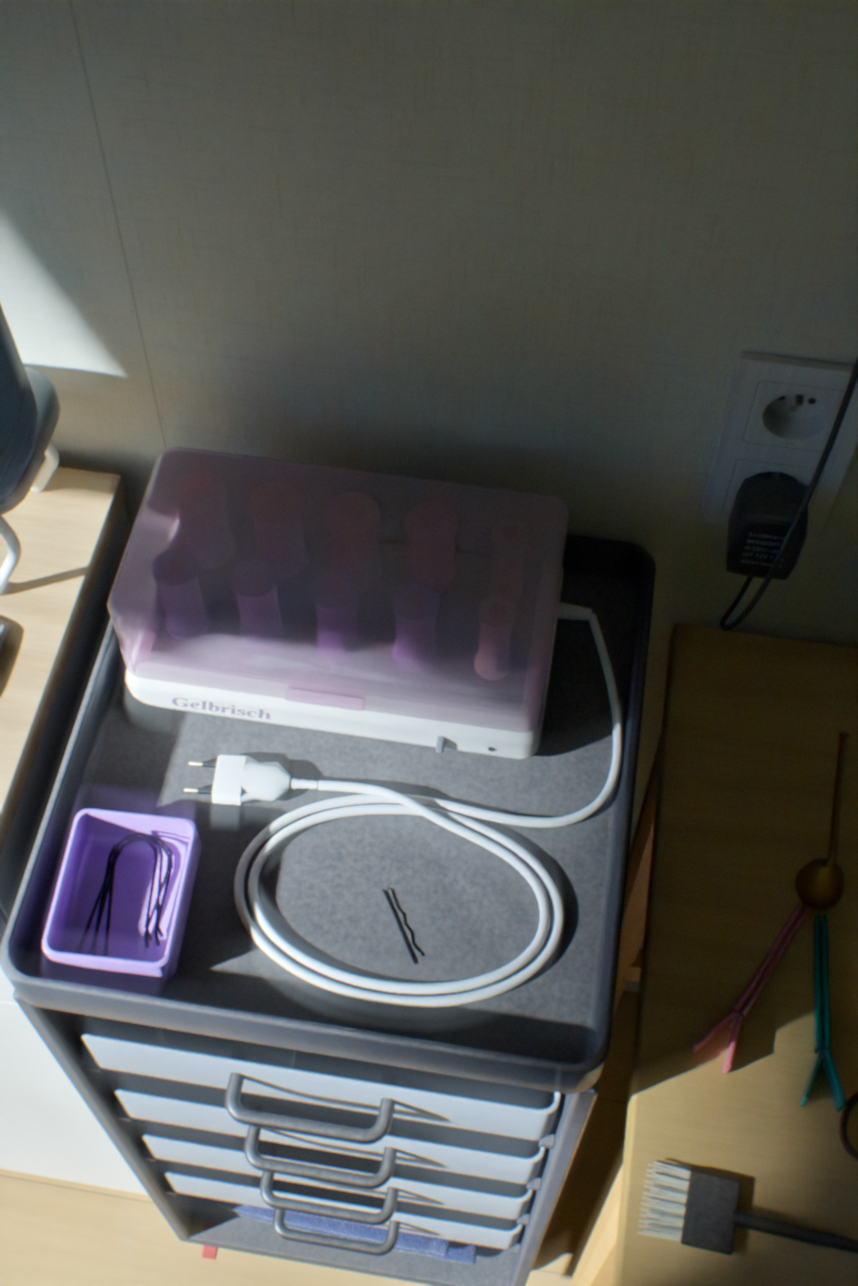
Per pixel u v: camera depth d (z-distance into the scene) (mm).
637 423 917
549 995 854
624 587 1015
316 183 800
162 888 883
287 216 823
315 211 816
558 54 709
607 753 943
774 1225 831
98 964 839
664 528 1000
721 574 1032
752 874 959
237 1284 1523
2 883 909
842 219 762
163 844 894
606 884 892
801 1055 893
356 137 769
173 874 892
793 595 1039
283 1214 1255
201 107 769
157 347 931
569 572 1020
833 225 767
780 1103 877
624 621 999
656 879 957
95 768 934
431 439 962
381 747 944
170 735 948
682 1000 912
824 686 1039
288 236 835
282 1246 1455
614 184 768
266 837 904
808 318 823
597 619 1000
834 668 1047
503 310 856
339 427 967
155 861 885
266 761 938
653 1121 871
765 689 1037
